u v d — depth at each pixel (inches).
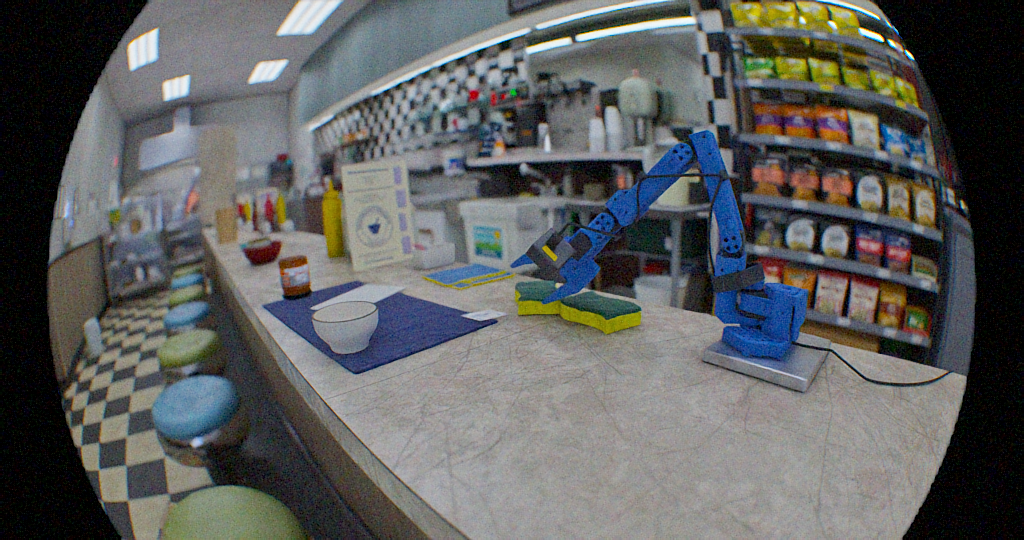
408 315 26.51
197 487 44.14
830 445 10.53
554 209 99.18
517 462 12.62
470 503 10.80
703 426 13.46
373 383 18.05
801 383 14.29
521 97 104.92
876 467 8.31
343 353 20.74
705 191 67.98
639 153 87.31
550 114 104.46
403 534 30.89
